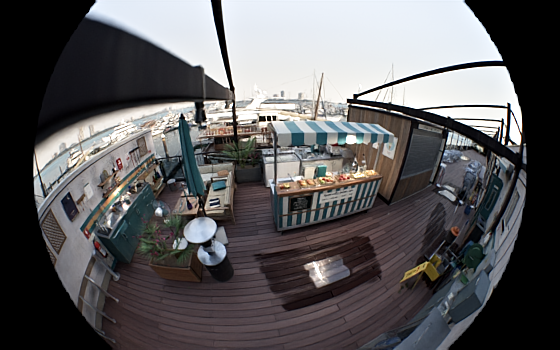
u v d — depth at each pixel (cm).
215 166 495.0
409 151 312.1
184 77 54.6
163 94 38.4
